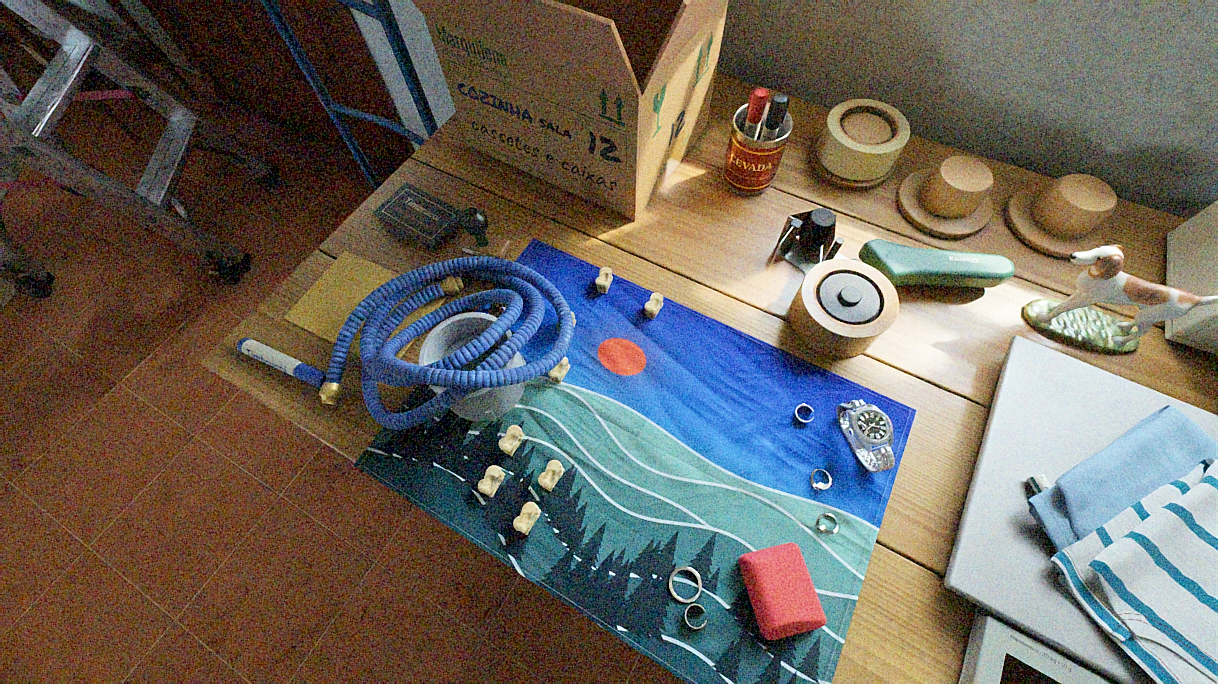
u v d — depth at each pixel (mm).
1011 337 605
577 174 689
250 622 1208
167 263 1707
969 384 580
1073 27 623
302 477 1363
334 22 1310
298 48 1018
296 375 589
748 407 573
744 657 464
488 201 728
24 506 1350
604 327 626
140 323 1601
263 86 1830
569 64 540
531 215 714
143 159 1939
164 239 1756
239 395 1479
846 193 715
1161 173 696
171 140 1554
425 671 1152
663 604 485
